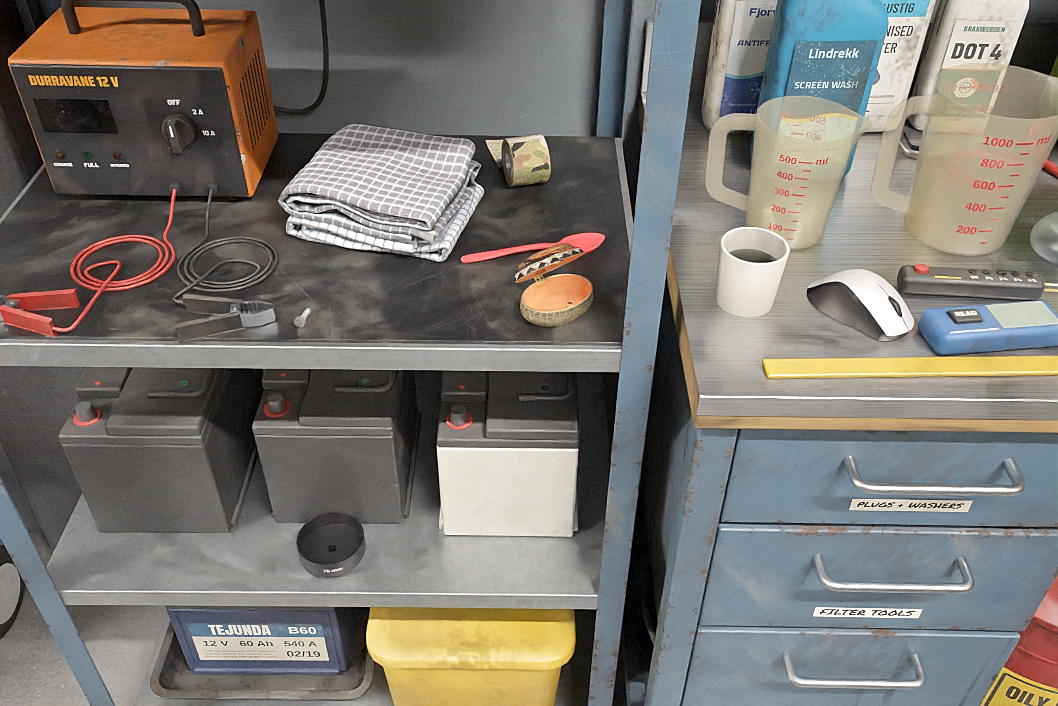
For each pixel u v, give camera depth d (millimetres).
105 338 896
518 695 1335
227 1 1164
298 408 1129
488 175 1127
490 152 1169
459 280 966
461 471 1124
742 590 988
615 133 1239
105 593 1140
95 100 989
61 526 1617
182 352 897
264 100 1108
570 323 914
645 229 800
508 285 960
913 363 809
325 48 1145
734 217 992
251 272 975
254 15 1069
